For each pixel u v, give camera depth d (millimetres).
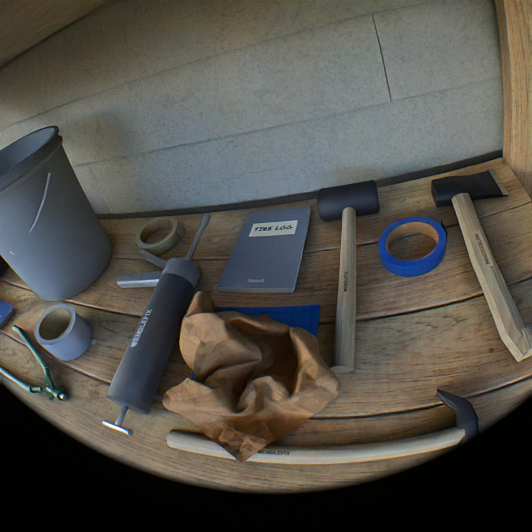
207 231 641
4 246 443
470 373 235
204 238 622
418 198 544
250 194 740
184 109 686
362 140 652
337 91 618
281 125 660
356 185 548
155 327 373
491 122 590
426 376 257
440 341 293
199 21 607
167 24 620
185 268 483
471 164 660
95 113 735
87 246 560
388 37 569
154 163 762
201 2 595
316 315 395
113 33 646
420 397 235
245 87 647
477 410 188
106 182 817
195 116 687
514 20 426
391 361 294
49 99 739
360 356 316
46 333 395
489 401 191
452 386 231
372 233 509
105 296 514
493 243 389
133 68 664
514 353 218
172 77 667
